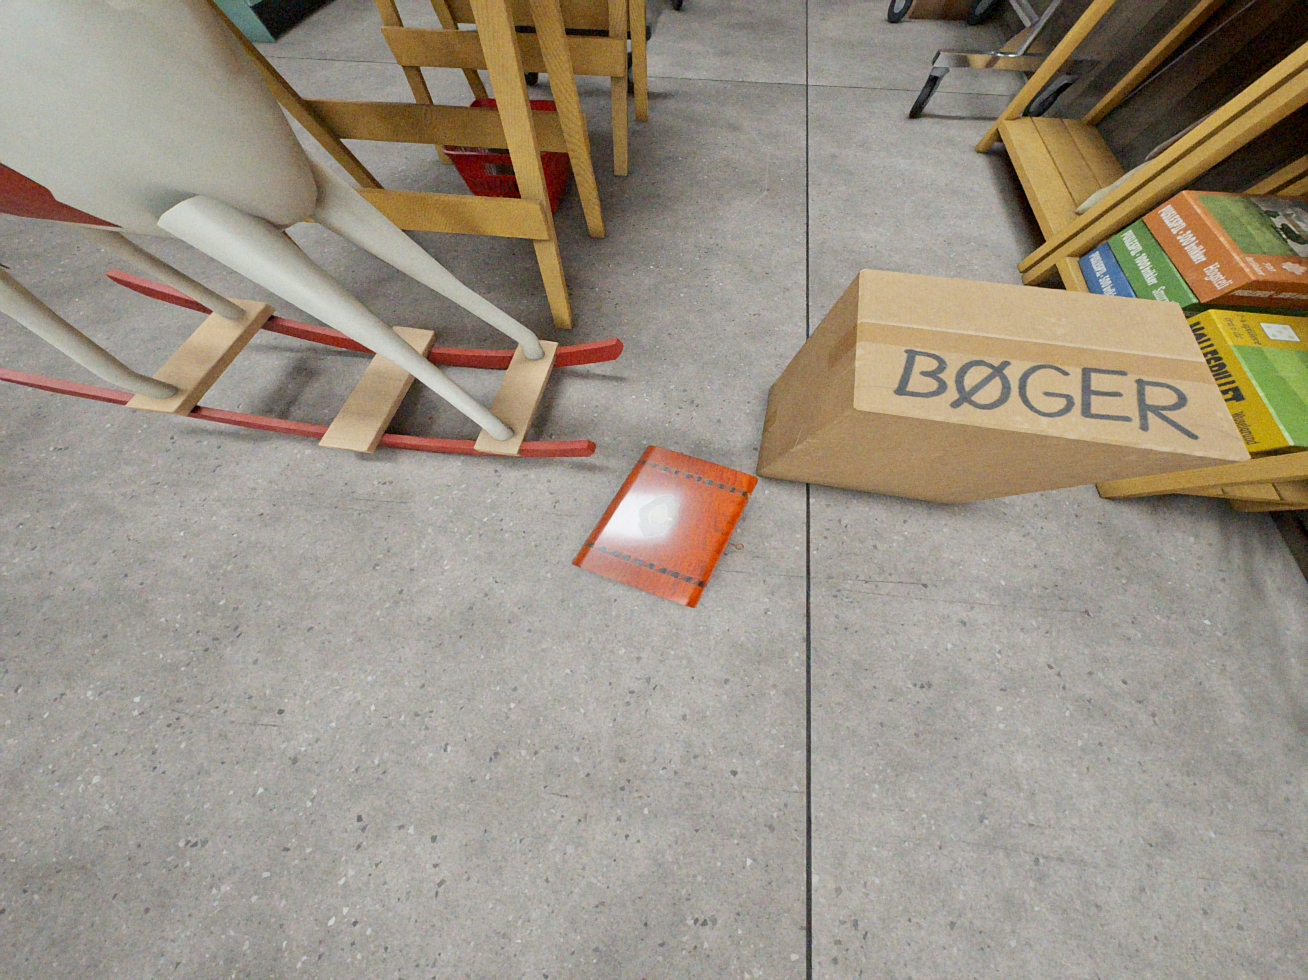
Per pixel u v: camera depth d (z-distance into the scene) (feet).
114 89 0.556
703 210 2.967
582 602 1.705
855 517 1.881
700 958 1.231
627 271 2.659
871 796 1.411
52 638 1.637
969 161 3.277
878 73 4.008
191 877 1.312
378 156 3.293
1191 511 1.898
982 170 3.217
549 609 1.692
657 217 2.927
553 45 1.593
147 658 1.604
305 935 1.252
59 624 1.661
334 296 0.972
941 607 1.699
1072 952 1.239
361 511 1.889
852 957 1.233
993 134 3.191
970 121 3.575
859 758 1.460
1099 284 2.167
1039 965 1.226
